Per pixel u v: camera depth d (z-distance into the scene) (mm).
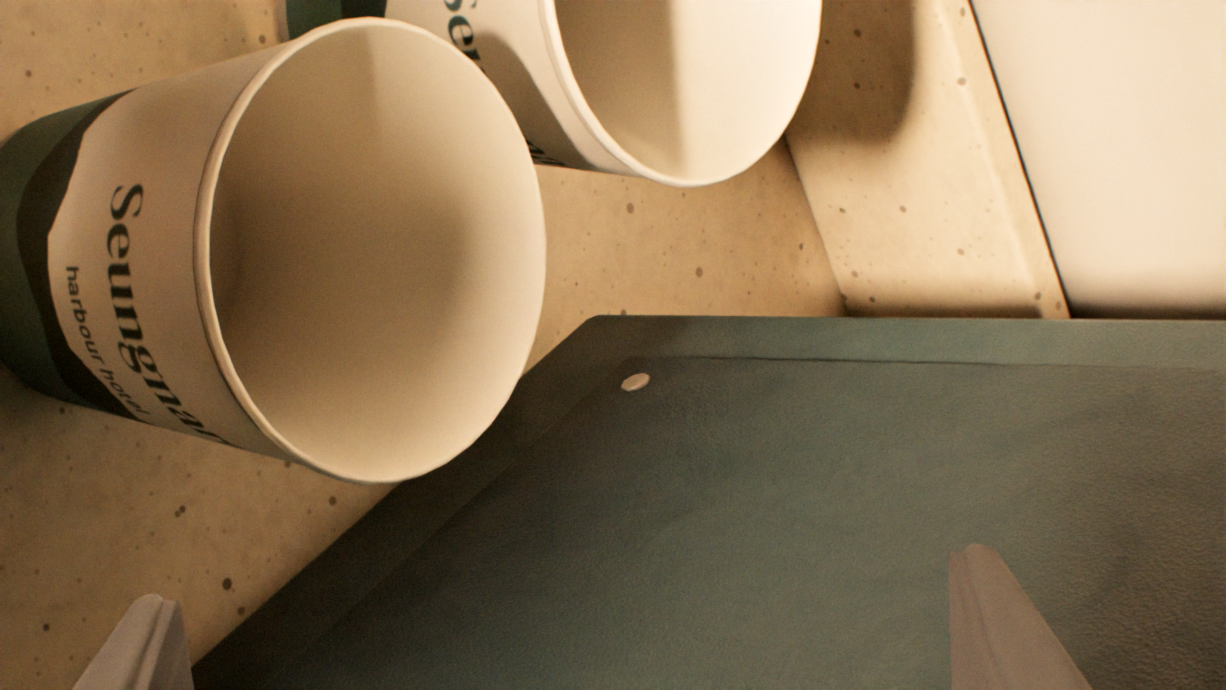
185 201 430
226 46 542
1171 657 398
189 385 444
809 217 675
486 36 494
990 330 519
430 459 463
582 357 583
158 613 174
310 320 509
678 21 549
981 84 622
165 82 469
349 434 478
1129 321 501
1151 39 597
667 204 637
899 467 481
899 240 659
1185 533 426
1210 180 608
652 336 579
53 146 478
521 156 474
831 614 446
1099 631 411
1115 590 419
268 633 526
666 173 514
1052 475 458
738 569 471
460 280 489
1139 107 609
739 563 473
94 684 165
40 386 499
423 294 494
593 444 538
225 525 547
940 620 431
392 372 490
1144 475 446
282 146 504
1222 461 440
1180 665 395
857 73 637
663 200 636
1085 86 616
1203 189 611
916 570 448
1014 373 495
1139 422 462
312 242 511
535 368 588
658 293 637
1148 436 456
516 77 493
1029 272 640
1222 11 581
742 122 528
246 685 510
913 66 625
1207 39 587
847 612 445
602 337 589
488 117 472
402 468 459
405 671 486
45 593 517
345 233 505
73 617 522
